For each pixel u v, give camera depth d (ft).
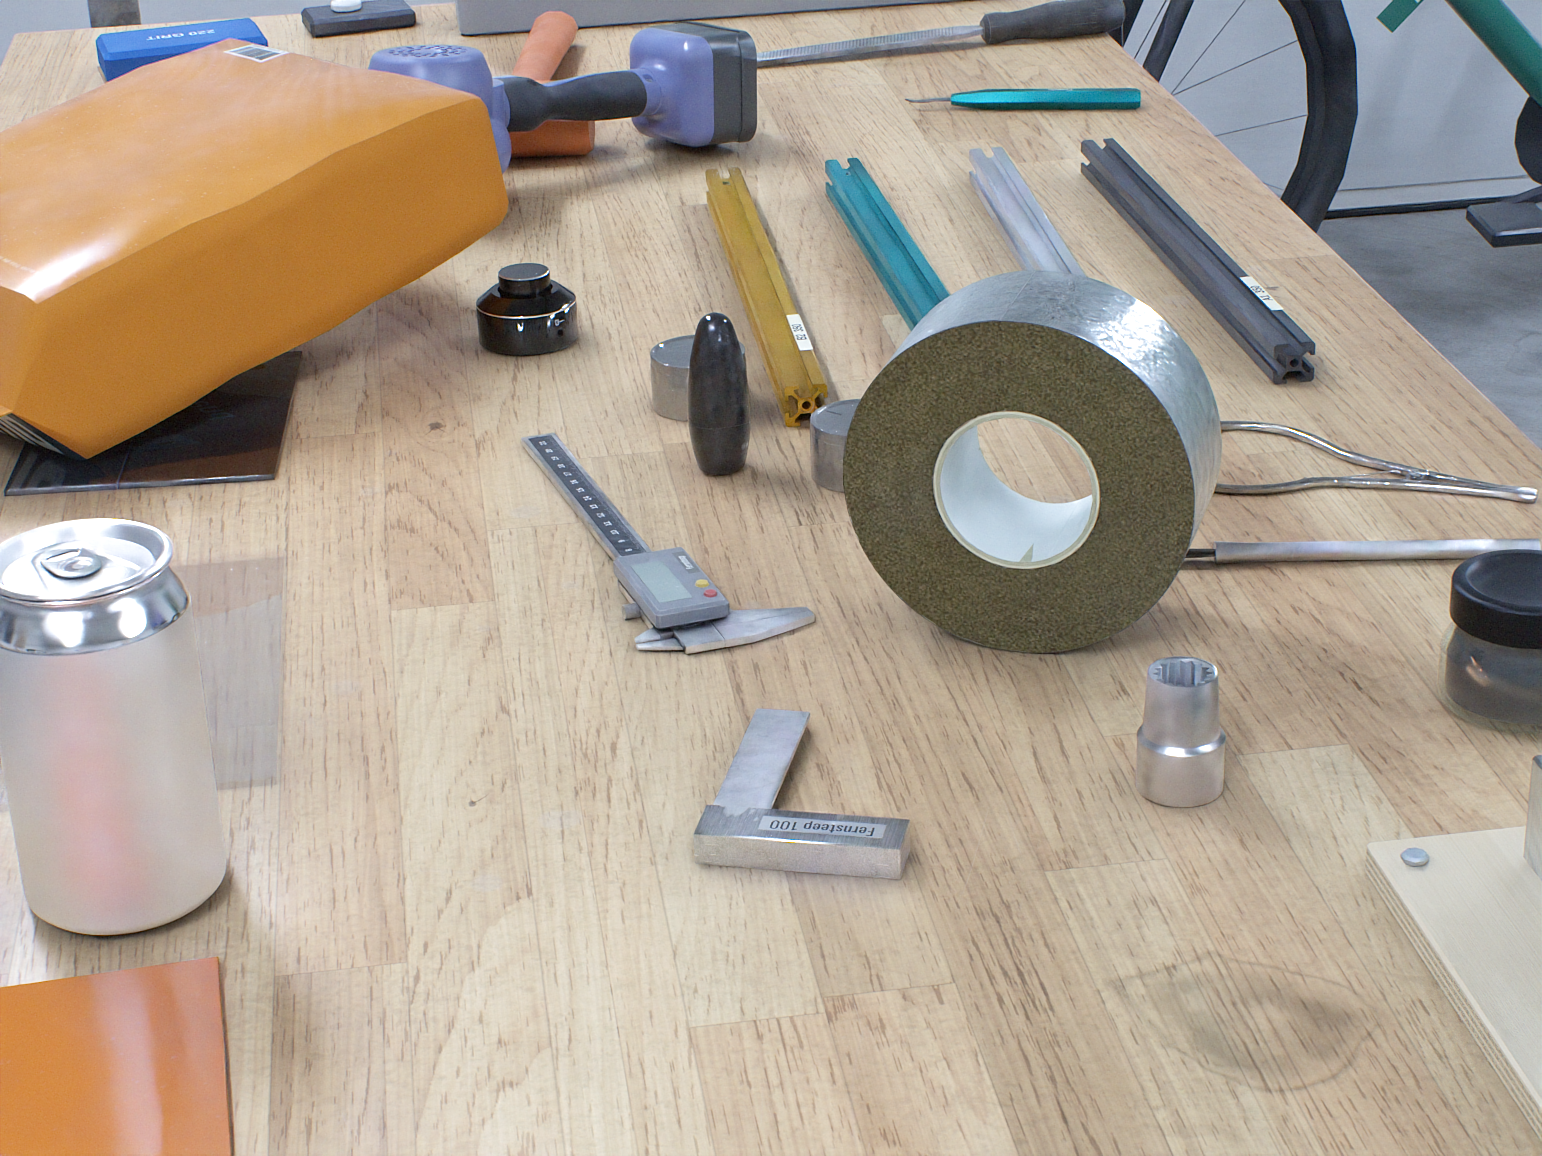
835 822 3.083
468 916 3.010
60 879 2.950
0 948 2.986
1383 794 3.173
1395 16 11.548
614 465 4.134
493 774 3.293
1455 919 2.859
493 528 3.942
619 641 3.601
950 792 3.214
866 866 3.046
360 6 6.605
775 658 3.541
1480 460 4.030
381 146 4.407
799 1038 2.779
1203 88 13.846
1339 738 3.296
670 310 4.742
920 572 3.527
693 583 3.654
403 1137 2.655
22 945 2.990
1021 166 5.418
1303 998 2.810
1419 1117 2.624
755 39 6.387
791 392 4.222
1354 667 3.459
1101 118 5.698
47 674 2.841
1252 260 4.864
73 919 2.968
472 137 4.533
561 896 3.040
